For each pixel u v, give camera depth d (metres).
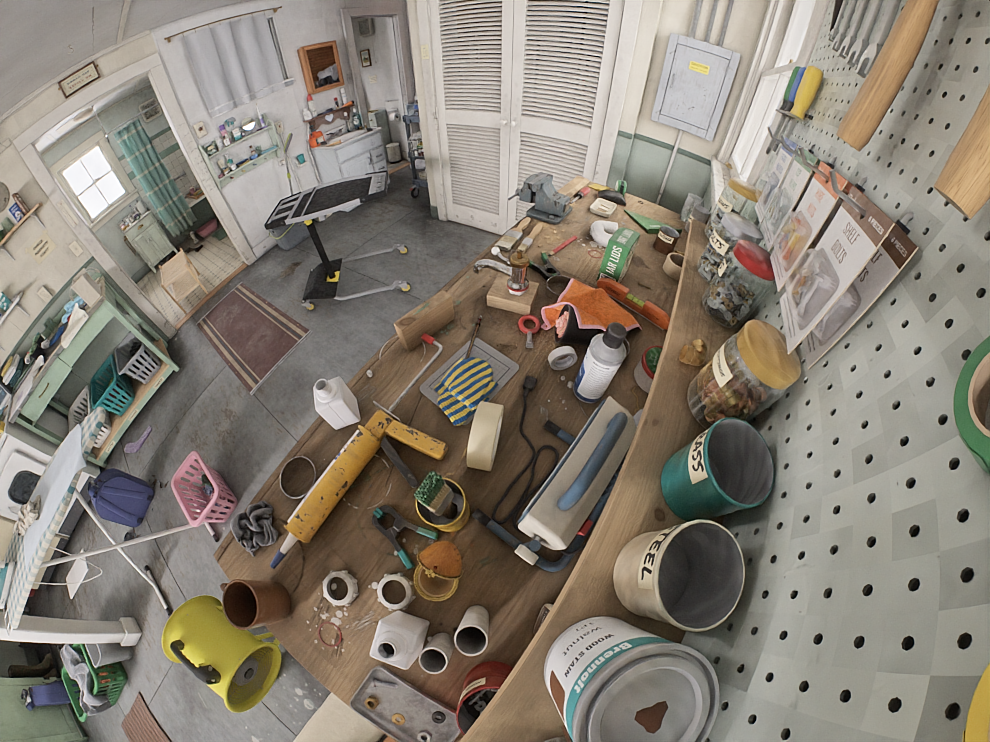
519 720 0.150
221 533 1.171
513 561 0.449
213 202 1.774
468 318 0.723
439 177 2.243
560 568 0.430
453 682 0.340
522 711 0.155
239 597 0.336
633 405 0.600
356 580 0.418
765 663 0.089
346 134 2.443
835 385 0.143
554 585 0.426
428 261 2.277
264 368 1.739
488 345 0.676
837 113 0.149
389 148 3.471
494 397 0.611
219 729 0.586
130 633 0.670
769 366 0.188
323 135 2.255
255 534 0.433
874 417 0.098
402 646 0.301
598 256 0.872
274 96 1.653
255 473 1.370
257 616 0.299
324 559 0.437
